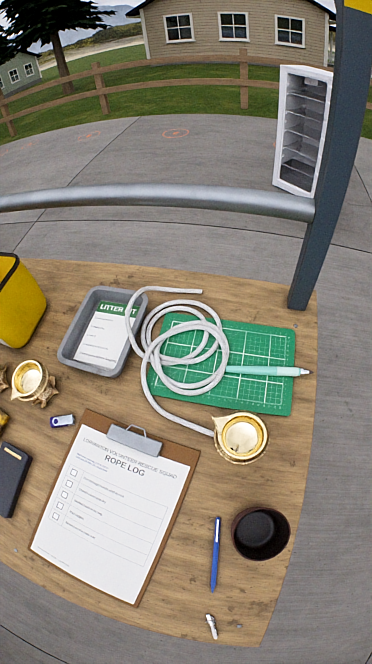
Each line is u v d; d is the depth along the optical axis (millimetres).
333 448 1174
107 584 332
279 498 401
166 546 374
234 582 328
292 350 538
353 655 476
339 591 766
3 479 427
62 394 537
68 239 2165
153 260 1920
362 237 1908
